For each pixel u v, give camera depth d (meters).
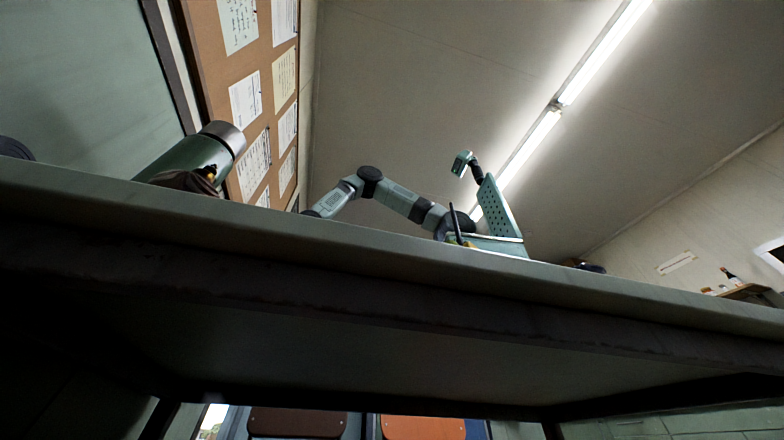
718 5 1.391
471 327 0.230
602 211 2.559
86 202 0.176
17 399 0.345
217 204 0.200
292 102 1.273
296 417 0.960
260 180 1.057
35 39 0.286
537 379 0.541
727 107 1.789
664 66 1.611
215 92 0.621
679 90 1.713
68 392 0.414
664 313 0.289
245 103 0.783
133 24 0.394
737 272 1.905
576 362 0.441
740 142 1.981
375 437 1.640
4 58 0.266
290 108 1.257
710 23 1.449
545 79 1.679
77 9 0.319
